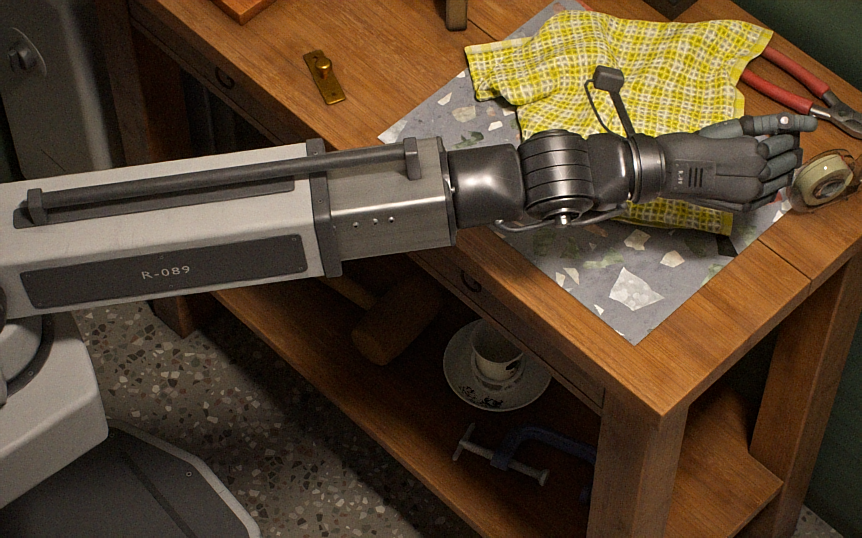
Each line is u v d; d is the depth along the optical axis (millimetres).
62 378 2032
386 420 2734
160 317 3076
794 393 2535
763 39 2271
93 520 2613
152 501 2628
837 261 2137
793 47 2285
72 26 2632
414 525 2894
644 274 2113
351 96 2241
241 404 3002
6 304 1926
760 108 2237
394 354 2749
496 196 1922
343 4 2315
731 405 2752
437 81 2254
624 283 2106
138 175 1933
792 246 2135
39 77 2810
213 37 2286
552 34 2258
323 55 2269
